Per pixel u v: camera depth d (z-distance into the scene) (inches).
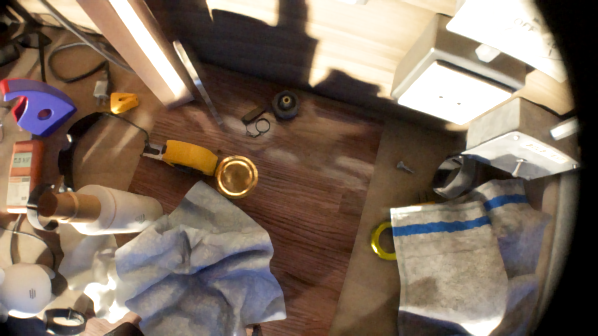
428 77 9.78
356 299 15.65
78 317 15.43
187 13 14.11
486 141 13.07
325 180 17.05
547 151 11.04
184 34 16.23
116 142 17.87
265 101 18.17
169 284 14.85
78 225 11.09
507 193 15.21
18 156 16.84
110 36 10.83
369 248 16.21
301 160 17.33
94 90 17.81
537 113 11.15
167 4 13.79
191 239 14.92
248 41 15.00
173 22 15.30
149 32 11.73
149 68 14.04
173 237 14.37
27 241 16.63
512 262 13.81
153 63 13.95
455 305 12.46
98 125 18.14
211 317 15.10
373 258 16.09
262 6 12.02
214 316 15.09
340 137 17.58
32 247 16.55
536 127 11.01
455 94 10.08
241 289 14.83
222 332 14.89
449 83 9.63
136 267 13.14
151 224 14.44
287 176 17.14
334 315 15.50
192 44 17.11
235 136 17.73
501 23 6.29
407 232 15.79
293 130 17.73
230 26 14.17
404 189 16.87
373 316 15.43
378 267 15.98
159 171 17.37
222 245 14.23
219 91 18.39
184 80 16.73
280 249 16.28
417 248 15.37
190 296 15.72
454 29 7.21
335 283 15.83
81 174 17.48
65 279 16.13
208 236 14.74
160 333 14.22
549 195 50.96
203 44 16.73
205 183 17.00
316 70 15.63
